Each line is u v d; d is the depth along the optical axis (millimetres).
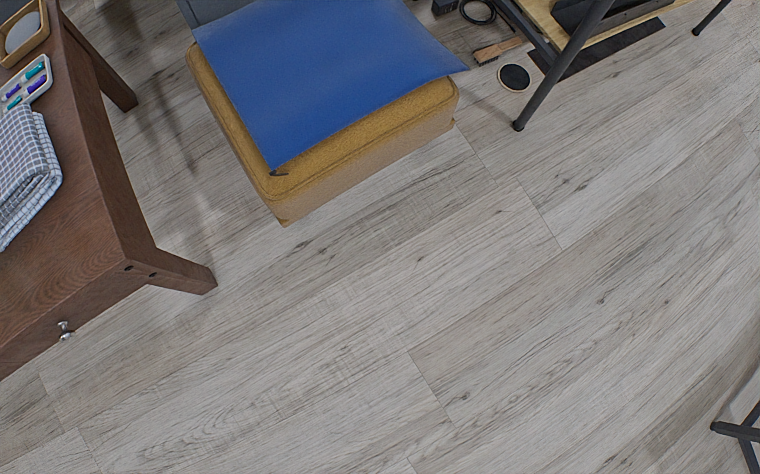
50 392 877
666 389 915
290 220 845
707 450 878
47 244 516
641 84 1080
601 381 920
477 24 1091
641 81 1082
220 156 1007
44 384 880
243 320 934
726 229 1002
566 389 916
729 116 1077
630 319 950
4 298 498
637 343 938
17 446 837
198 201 984
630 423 898
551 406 908
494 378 920
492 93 1054
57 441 851
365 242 974
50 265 510
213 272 953
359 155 755
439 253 972
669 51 1112
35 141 483
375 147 761
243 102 736
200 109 1031
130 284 645
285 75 740
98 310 655
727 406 902
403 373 920
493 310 950
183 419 884
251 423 889
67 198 530
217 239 968
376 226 981
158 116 1026
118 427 871
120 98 963
